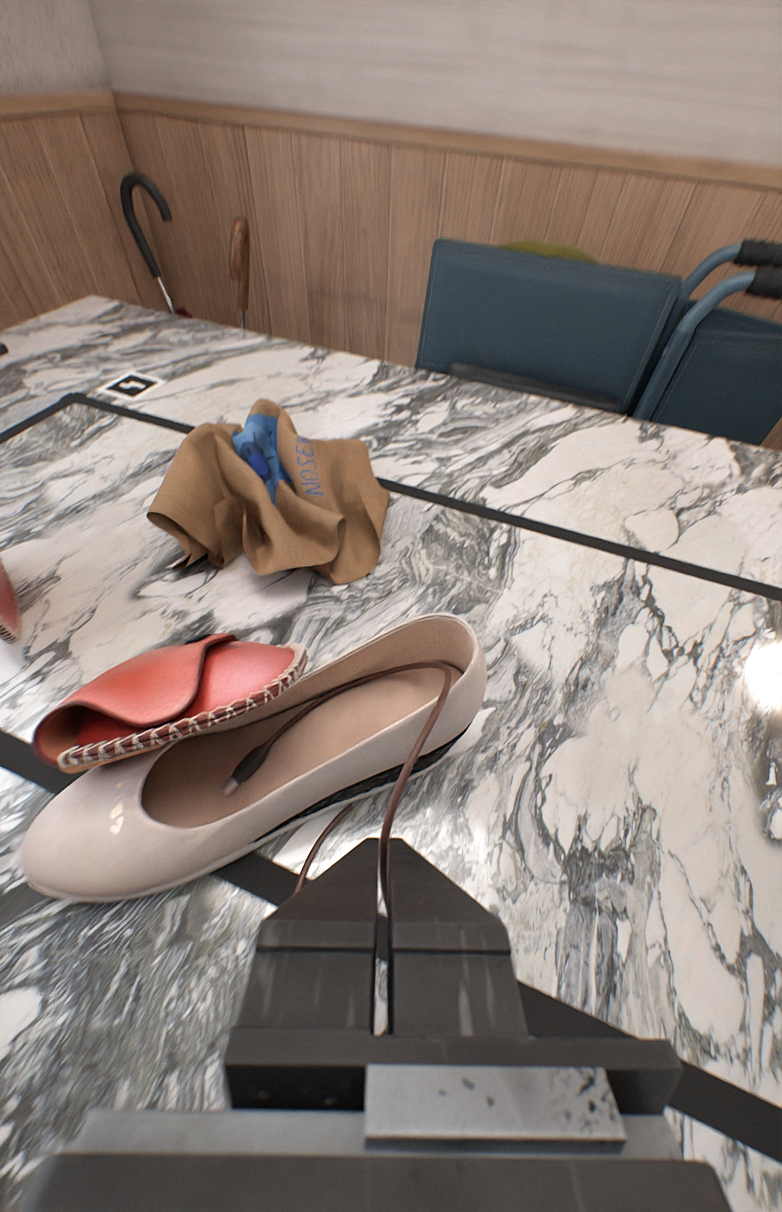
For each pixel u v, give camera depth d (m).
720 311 0.703
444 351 0.798
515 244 0.719
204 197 0.960
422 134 0.766
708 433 0.744
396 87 0.746
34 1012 0.210
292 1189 0.063
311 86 0.782
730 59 0.611
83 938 0.228
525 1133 0.069
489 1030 0.083
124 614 0.355
